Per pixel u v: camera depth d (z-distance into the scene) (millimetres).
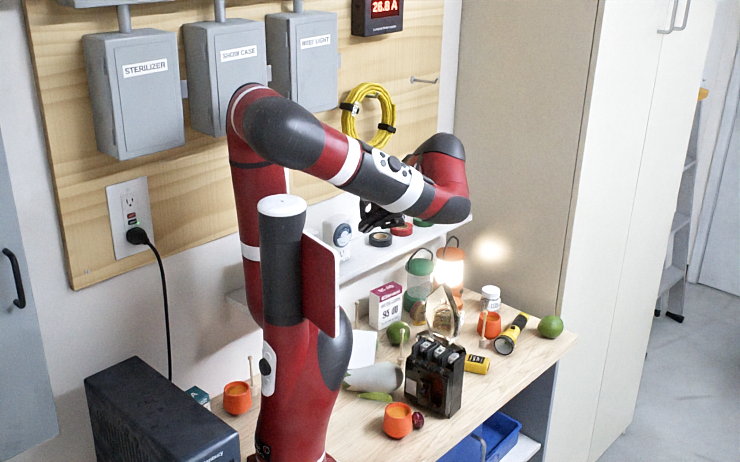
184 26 1341
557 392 2214
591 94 1802
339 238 1745
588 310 2209
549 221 1992
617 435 2836
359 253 1848
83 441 1473
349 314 2017
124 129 1229
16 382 1195
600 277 2205
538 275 2070
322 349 1292
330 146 1185
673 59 2136
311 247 1178
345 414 1662
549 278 2047
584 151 1861
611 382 2585
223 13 1359
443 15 1916
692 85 2322
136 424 1213
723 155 3878
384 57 1791
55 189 1263
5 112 1173
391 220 1663
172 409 1248
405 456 1537
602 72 1806
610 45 1796
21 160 1215
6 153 1193
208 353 1661
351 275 1762
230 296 1633
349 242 1796
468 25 1991
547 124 1910
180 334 1582
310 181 1722
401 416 1584
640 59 1957
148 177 1387
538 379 2112
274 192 1358
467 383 1778
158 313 1521
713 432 2990
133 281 1452
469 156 2119
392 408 1606
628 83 1944
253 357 1777
